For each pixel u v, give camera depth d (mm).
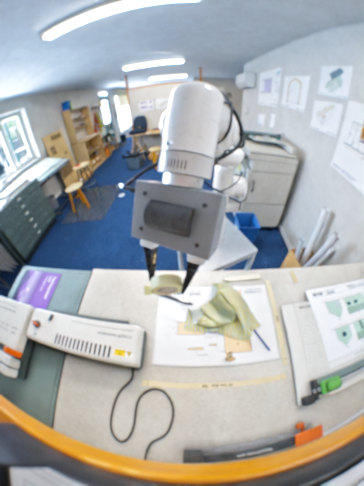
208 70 3292
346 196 944
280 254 1883
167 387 415
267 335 508
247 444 266
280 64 1264
